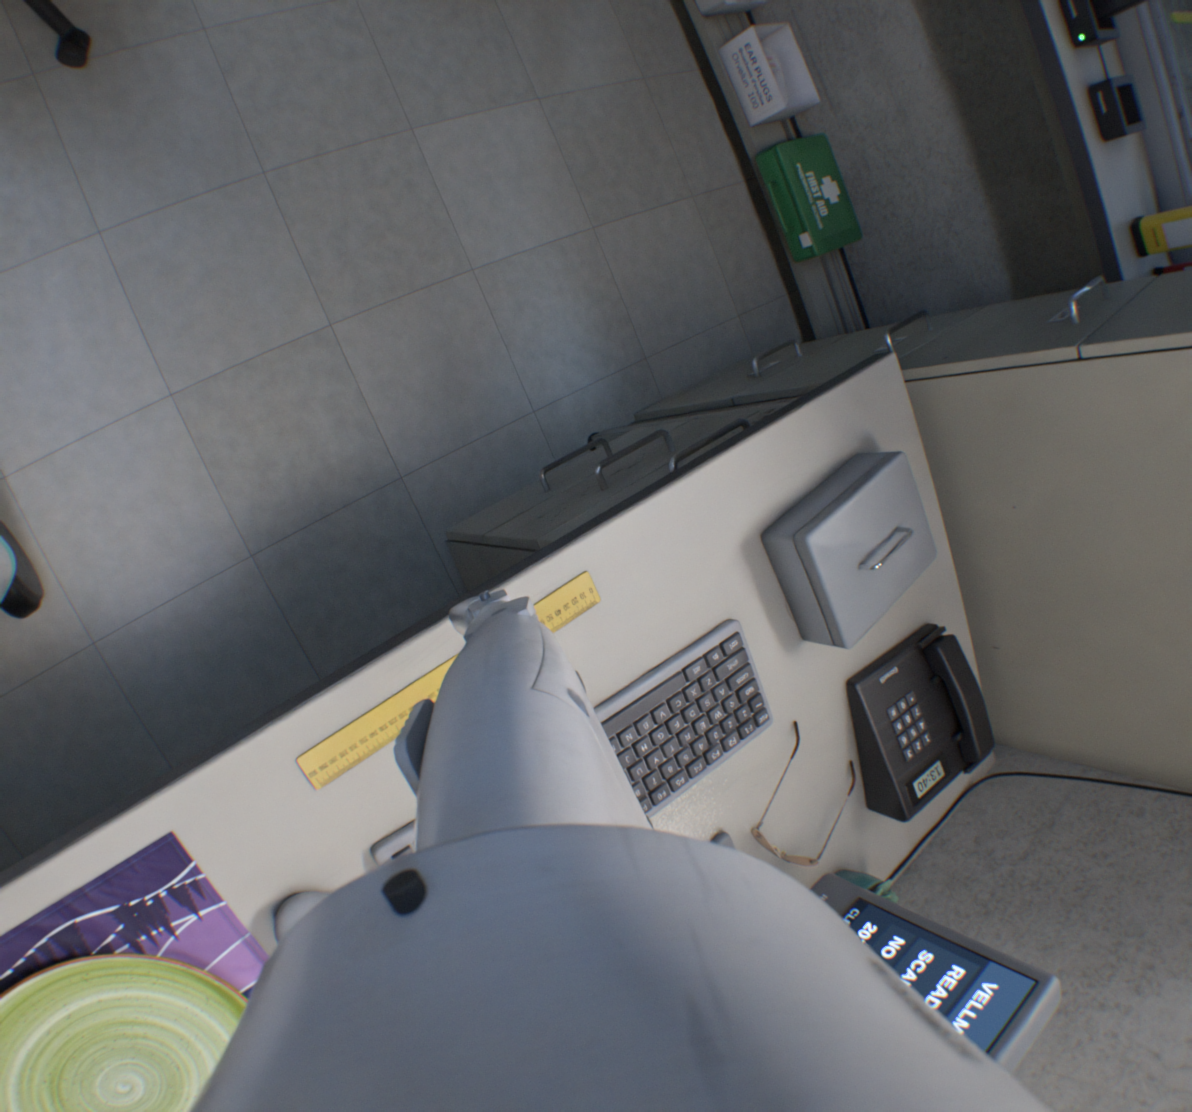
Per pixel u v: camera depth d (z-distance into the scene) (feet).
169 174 3.672
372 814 2.036
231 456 3.981
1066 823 3.160
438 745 0.383
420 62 4.375
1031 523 3.104
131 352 3.658
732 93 5.155
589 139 5.052
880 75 4.882
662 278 5.428
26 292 3.339
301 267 4.112
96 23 3.361
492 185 4.697
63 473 3.511
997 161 4.557
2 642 3.371
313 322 4.174
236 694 4.046
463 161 4.582
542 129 4.858
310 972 0.215
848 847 3.123
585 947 0.190
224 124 3.799
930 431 3.331
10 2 3.127
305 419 4.187
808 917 0.215
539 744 0.358
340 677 2.004
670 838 0.240
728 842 2.671
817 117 5.499
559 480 4.003
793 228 5.318
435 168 4.489
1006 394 2.916
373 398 4.389
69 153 3.377
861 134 5.283
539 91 4.827
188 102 3.678
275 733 1.891
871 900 2.465
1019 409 2.899
